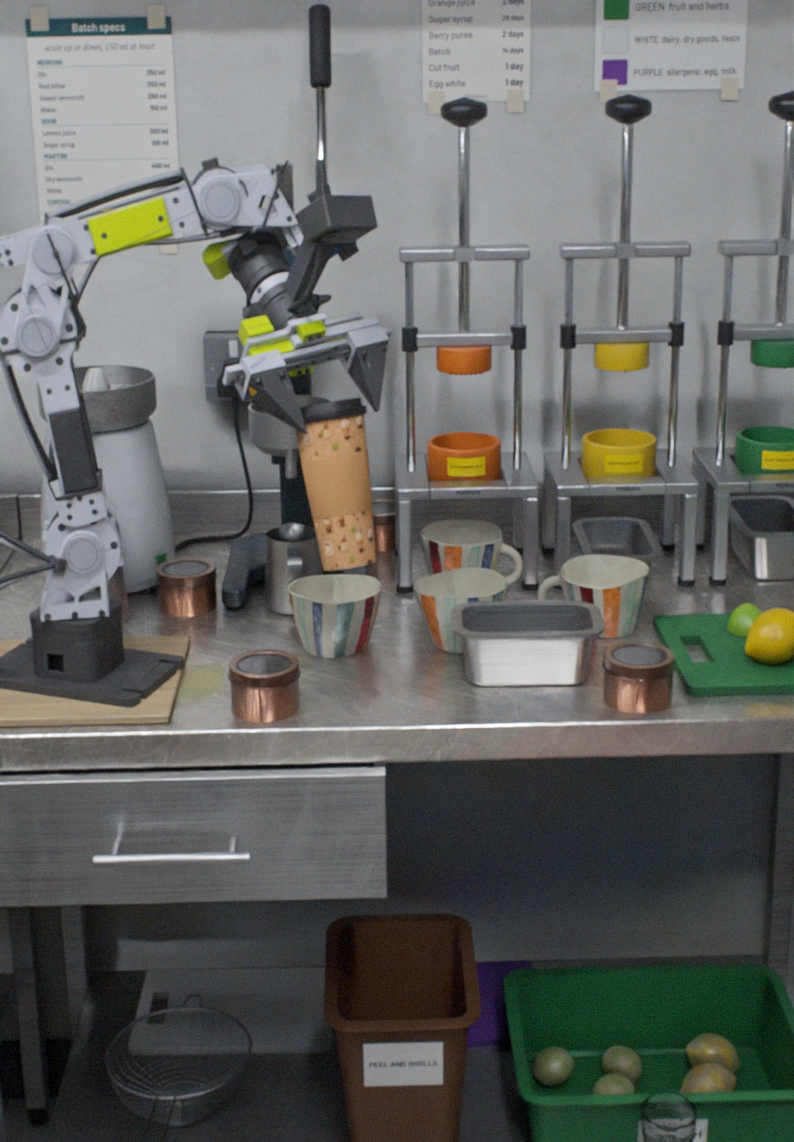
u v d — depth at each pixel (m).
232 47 2.216
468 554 2.096
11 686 1.833
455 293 2.319
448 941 2.229
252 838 1.766
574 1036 2.343
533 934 2.622
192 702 1.822
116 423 2.081
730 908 2.615
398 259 2.304
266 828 1.763
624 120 2.033
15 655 1.904
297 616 1.940
